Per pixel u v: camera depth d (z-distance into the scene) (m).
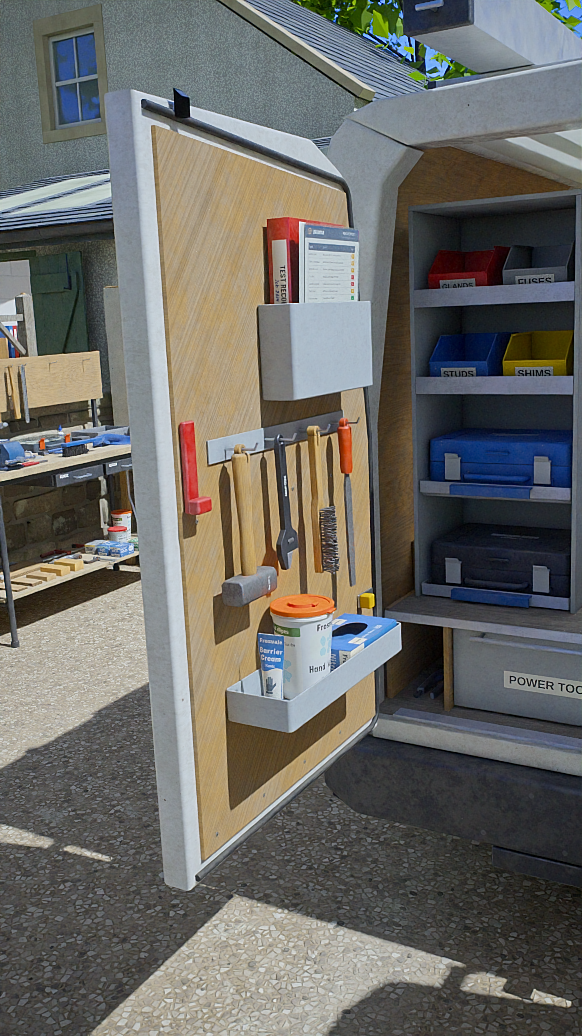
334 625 2.054
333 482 2.067
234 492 1.743
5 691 4.244
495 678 2.373
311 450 1.904
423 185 2.590
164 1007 2.252
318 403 1.988
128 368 1.565
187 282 1.585
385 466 2.729
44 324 6.991
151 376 1.546
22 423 5.616
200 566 1.667
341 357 1.899
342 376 1.907
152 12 9.667
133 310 1.537
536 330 2.600
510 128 1.996
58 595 5.705
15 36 10.563
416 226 2.395
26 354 6.211
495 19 2.105
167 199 1.527
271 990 2.293
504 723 2.344
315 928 2.516
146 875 2.790
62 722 3.887
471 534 2.637
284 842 2.932
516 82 1.971
